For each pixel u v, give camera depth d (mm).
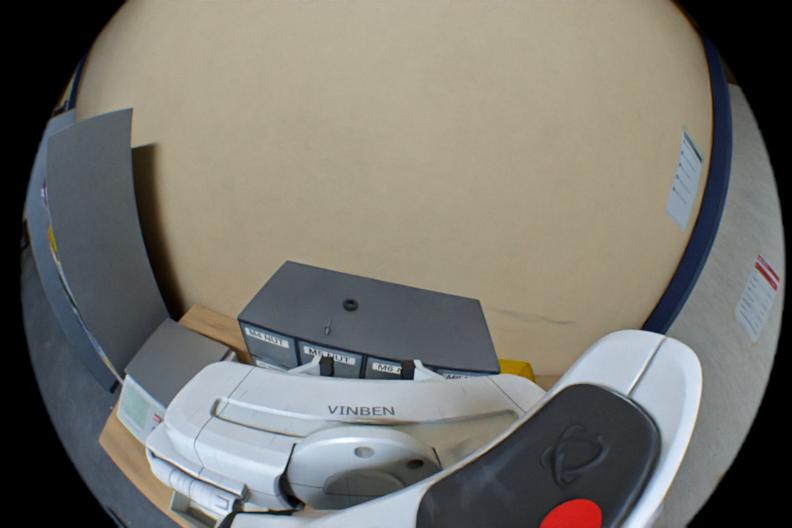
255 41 273
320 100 356
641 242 440
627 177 366
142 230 509
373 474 60
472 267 515
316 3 240
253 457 52
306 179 436
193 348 379
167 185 432
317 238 501
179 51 230
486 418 93
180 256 553
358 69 326
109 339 256
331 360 162
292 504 57
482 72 315
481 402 103
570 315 574
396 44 298
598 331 607
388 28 280
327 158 414
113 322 280
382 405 99
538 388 106
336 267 535
